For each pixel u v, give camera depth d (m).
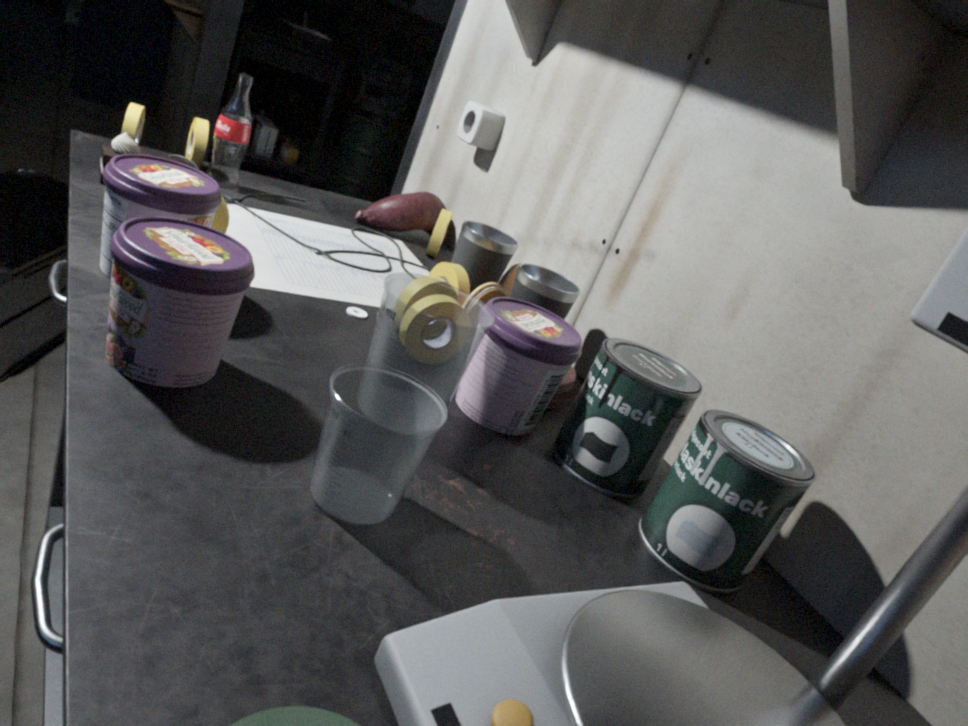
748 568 0.625
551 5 1.101
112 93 4.774
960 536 0.393
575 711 0.361
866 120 0.618
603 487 0.708
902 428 0.618
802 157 0.728
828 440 0.674
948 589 0.574
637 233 0.915
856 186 0.659
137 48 4.701
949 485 0.582
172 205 0.684
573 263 1.015
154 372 0.585
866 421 0.646
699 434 0.621
